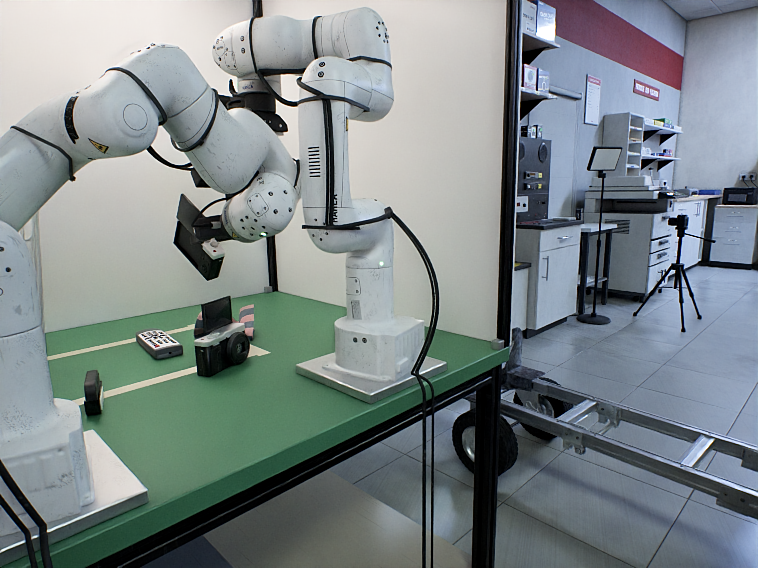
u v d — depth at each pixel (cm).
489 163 95.7
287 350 98.4
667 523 155.7
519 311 331.7
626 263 447.6
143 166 124.1
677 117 672.6
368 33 72.1
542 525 156.2
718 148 648.1
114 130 51.5
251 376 85.0
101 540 46.7
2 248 43.7
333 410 71.5
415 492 174.6
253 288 151.3
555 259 346.6
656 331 357.8
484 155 96.2
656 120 571.7
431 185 106.5
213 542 118.5
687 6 598.3
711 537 148.9
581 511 162.5
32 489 44.2
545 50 368.8
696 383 264.0
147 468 57.2
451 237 104.8
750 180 628.8
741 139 629.0
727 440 152.5
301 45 76.7
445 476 183.9
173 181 129.9
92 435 61.8
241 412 71.3
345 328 80.6
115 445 62.5
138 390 79.7
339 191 67.8
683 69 662.5
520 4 85.9
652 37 568.9
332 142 65.4
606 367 289.8
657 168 638.7
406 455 198.8
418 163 108.1
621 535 150.9
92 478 51.7
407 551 114.6
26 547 43.2
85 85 112.8
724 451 153.4
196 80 58.7
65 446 45.2
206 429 66.4
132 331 113.5
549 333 358.0
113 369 89.3
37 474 44.3
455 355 93.8
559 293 358.2
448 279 107.0
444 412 236.1
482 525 104.5
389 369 77.7
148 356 96.1
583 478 180.8
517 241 339.4
